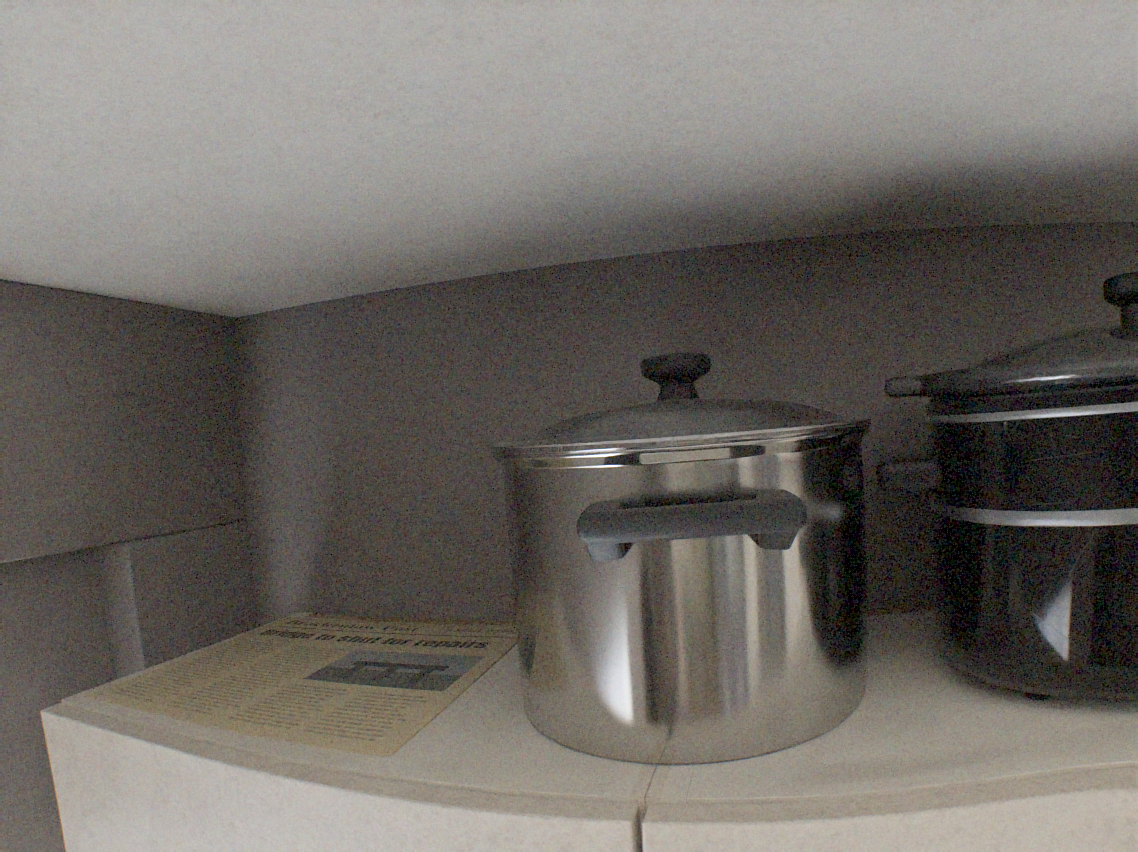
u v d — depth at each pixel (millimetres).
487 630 586
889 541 541
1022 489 306
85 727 356
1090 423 277
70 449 482
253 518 694
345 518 665
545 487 350
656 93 293
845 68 267
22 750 436
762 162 384
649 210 470
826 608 330
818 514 330
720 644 315
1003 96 280
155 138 270
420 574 644
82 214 338
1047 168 374
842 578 339
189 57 212
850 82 280
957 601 350
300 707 408
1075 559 282
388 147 328
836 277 554
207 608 620
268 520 689
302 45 222
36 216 324
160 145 278
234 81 237
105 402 523
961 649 345
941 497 370
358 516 661
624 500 324
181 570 594
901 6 213
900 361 541
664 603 318
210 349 659
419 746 356
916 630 472
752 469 318
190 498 617
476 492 630
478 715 400
